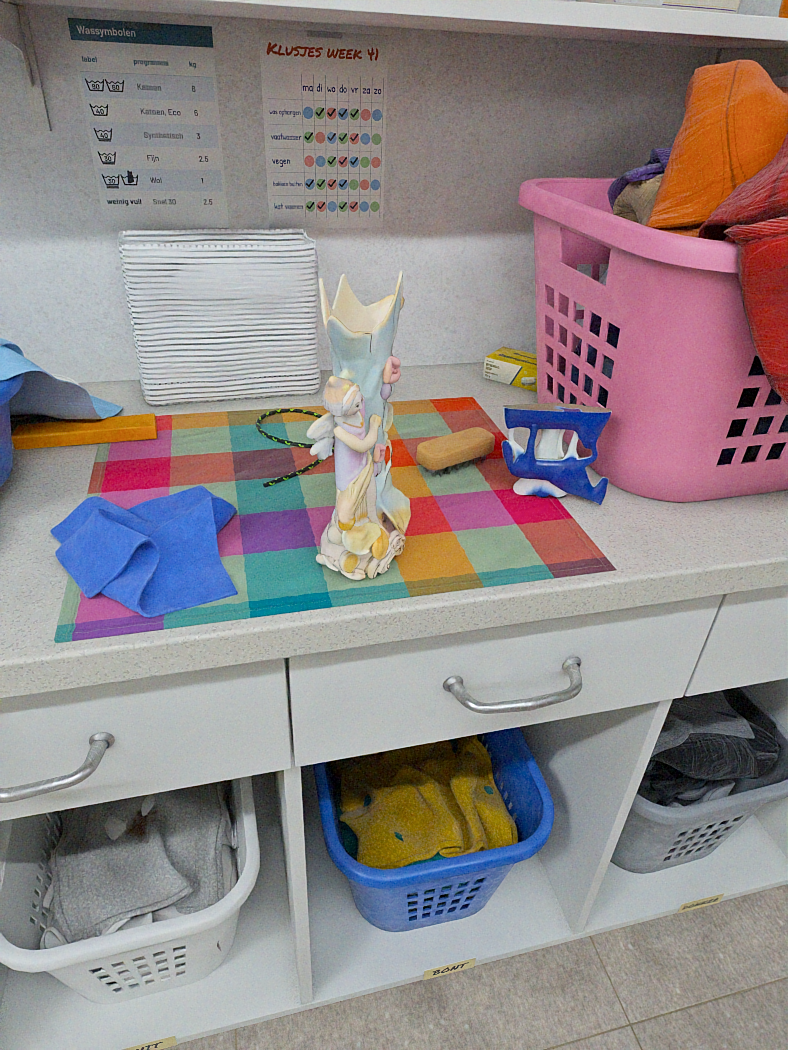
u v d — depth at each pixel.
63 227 0.825
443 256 0.957
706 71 0.652
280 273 0.816
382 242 0.926
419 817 1.096
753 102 0.604
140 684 0.575
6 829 0.962
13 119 0.757
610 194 0.774
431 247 0.946
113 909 0.950
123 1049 0.956
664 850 1.147
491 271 0.985
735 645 0.753
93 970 0.952
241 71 0.784
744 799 1.053
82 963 0.886
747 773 1.112
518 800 1.116
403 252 0.940
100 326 0.897
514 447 0.704
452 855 1.067
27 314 0.868
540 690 0.712
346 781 1.185
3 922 0.880
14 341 0.882
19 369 0.630
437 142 0.875
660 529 0.685
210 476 0.732
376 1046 1.067
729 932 1.233
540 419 0.680
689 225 0.628
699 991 1.151
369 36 0.794
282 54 0.783
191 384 0.865
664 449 0.687
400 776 1.150
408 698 0.668
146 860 1.012
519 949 1.103
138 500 0.687
